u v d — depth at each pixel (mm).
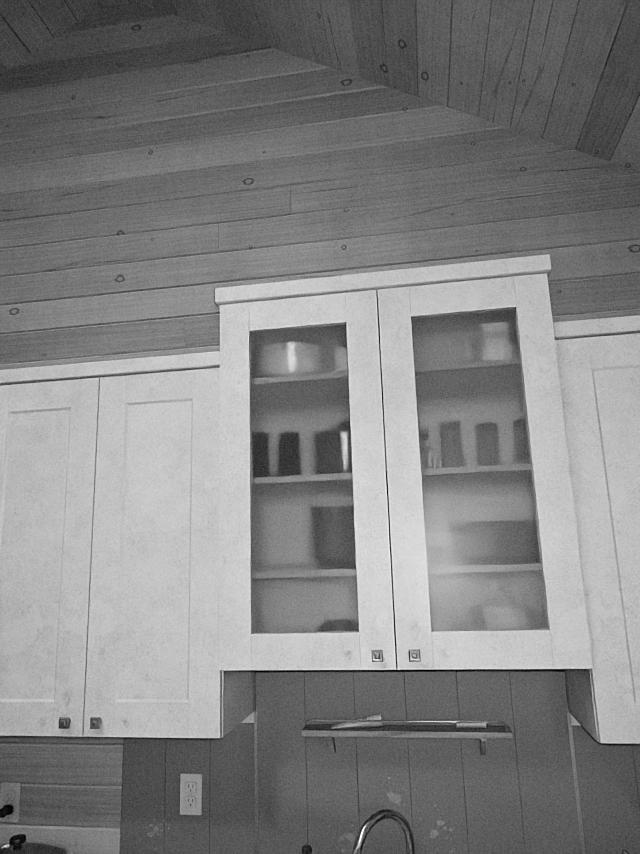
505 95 2121
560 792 1794
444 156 2274
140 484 1839
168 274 2361
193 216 2395
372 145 2337
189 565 1763
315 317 1818
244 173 2397
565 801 1787
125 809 1980
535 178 2199
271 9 2292
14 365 2389
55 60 2669
